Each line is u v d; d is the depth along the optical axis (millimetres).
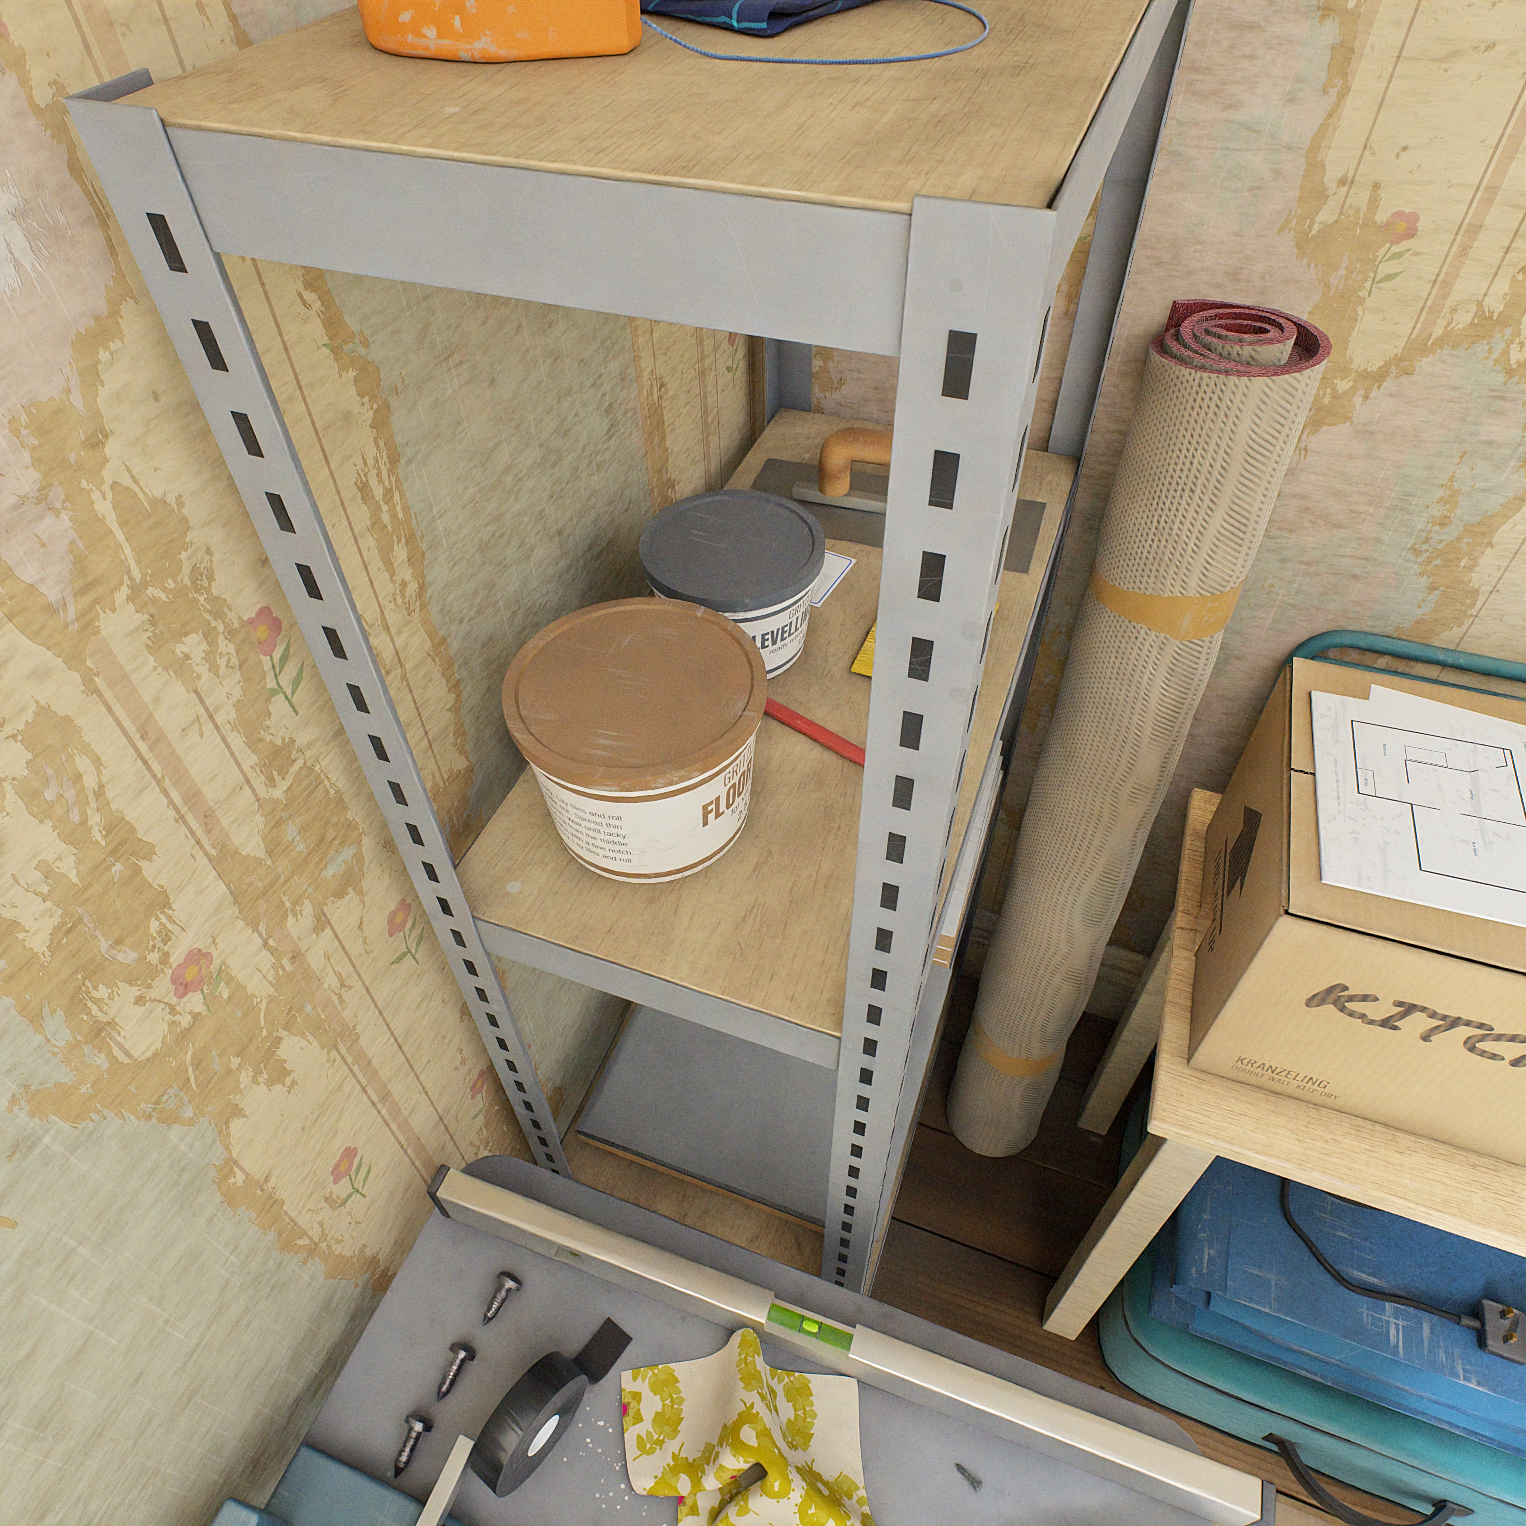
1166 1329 1266
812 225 297
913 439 330
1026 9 426
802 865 722
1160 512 937
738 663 680
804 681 849
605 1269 776
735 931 687
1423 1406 1058
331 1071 709
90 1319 554
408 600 658
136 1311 586
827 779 776
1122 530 979
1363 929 752
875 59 377
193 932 554
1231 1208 1090
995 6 430
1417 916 757
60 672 442
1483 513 1009
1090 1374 1428
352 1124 751
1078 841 1185
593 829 669
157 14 411
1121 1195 1136
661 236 315
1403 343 933
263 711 562
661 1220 829
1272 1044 881
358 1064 739
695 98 355
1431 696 910
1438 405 958
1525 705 900
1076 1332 1428
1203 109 866
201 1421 670
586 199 316
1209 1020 904
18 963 458
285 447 437
